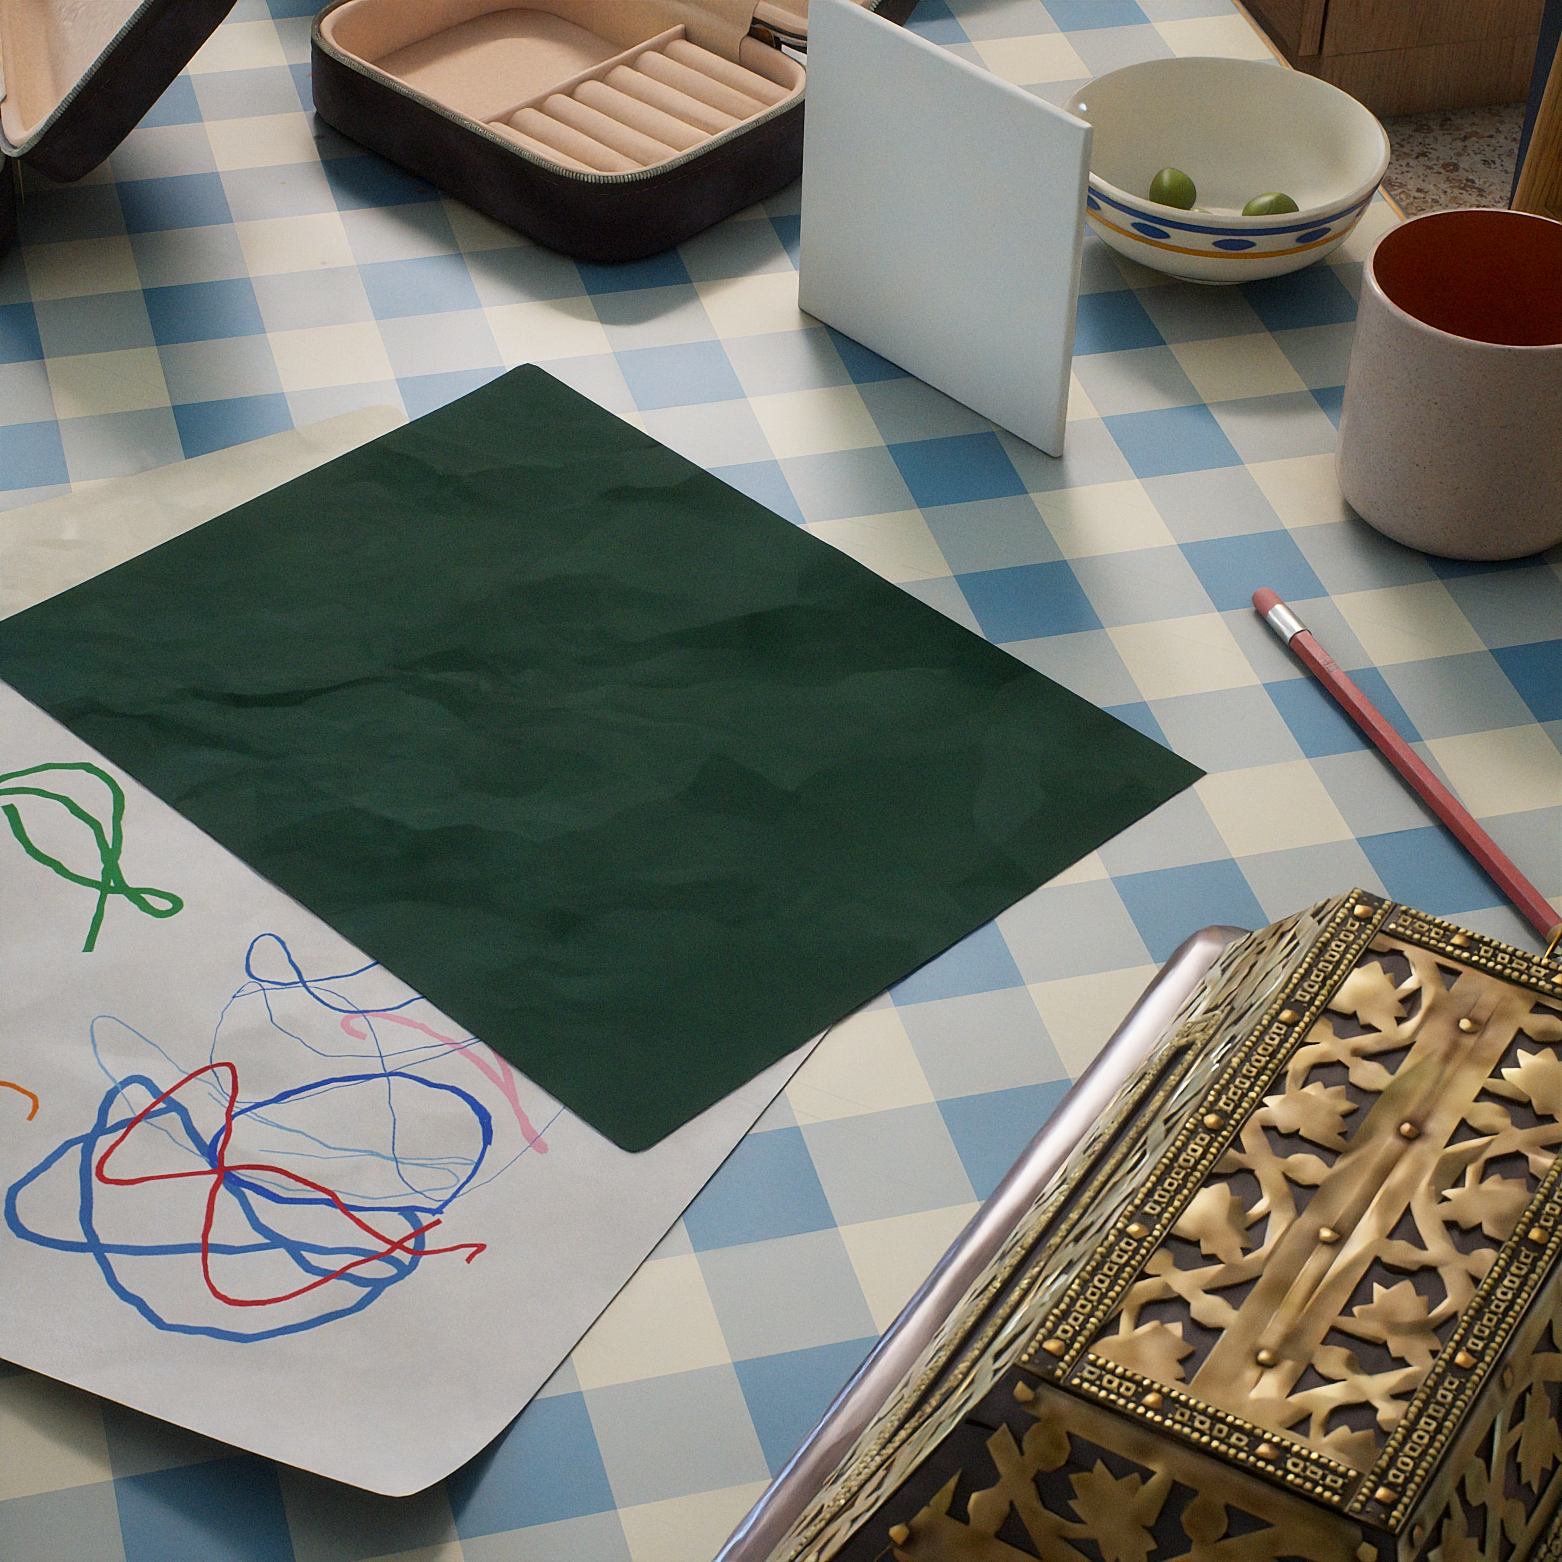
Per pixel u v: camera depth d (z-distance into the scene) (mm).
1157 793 975
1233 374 1140
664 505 1073
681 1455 793
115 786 963
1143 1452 540
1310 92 1205
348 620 1023
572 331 1147
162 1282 826
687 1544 774
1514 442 1028
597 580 1042
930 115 1071
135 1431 793
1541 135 1408
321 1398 799
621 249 1172
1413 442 1038
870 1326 824
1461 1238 574
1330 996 615
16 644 1008
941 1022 903
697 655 1015
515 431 1101
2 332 1135
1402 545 1070
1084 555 1061
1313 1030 609
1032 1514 546
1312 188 1204
